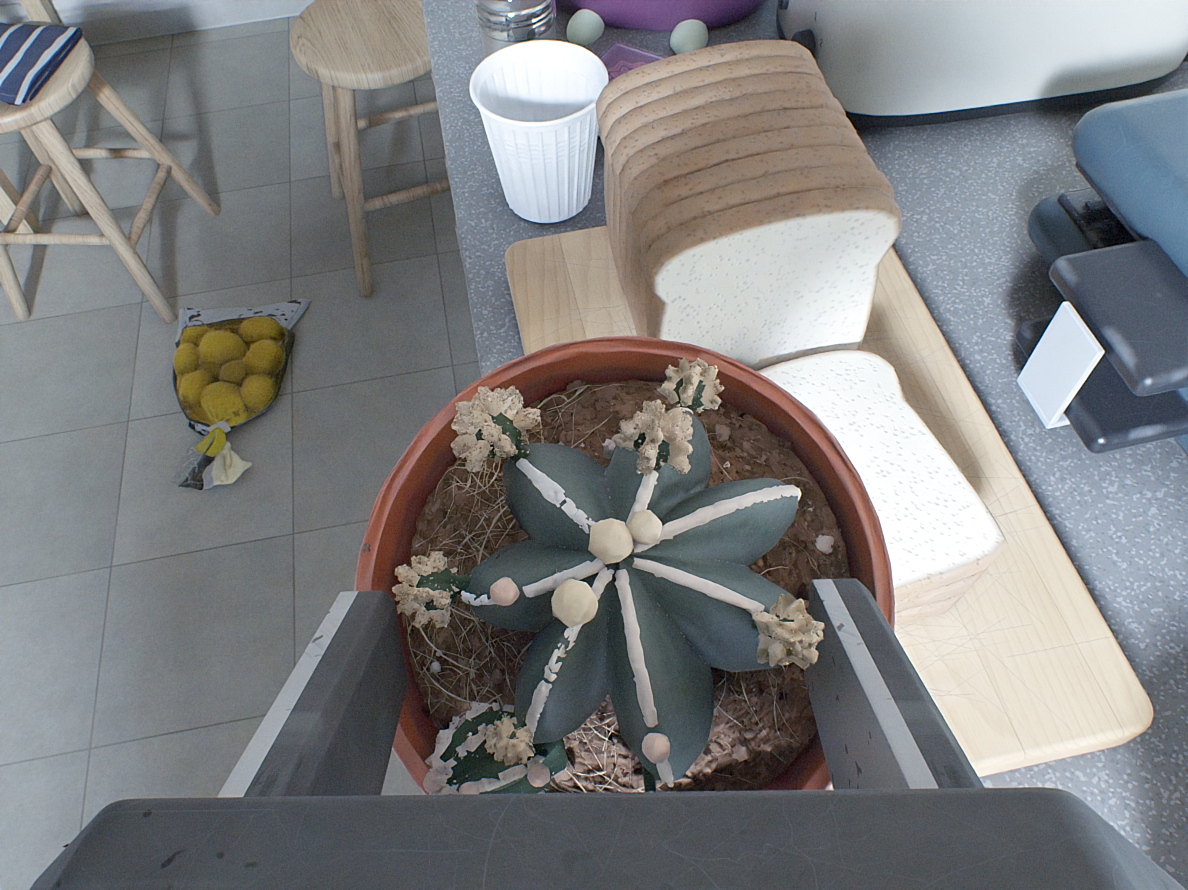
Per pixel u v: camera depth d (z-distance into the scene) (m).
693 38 0.663
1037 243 0.519
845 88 0.585
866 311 0.423
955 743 0.106
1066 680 0.376
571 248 0.531
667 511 0.134
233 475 1.567
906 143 0.600
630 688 0.124
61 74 1.497
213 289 1.830
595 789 0.168
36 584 1.477
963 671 0.380
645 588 0.127
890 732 0.107
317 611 1.425
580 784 0.166
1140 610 0.414
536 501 0.135
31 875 1.230
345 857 0.080
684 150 0.394
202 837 0.083
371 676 0.134
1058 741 0.363
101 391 1.697
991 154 0.590
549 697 0.128
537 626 0.142
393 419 1.626
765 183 0.374
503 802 0.084
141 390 1.693
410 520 0.182
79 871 0.080
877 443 0.399
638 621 0.123
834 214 0.367
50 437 1.643
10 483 1.591
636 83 0.424
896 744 0.105
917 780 0.099
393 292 1.800
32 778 1.302
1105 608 0.415
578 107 0.561
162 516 1.537
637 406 0.183
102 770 1.304
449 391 1.655
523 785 0.146
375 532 0.173
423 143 2.054
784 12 0.641
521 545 0.148
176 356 1.672
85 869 0.080
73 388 1.704
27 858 1.242
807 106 0.403
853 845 0.078
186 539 1.510
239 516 1.529
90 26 2.303
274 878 0.078
